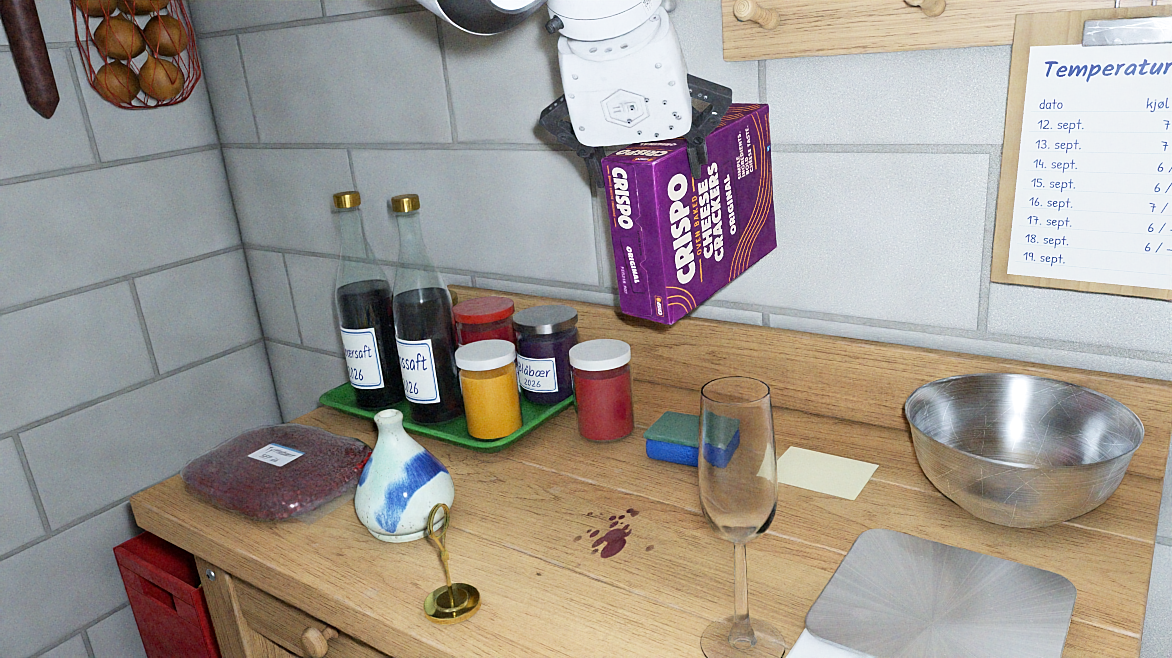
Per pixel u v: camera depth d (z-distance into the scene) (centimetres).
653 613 70.9
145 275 154.8
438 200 132.9
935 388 87.7
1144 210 73.7
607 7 59.4
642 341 115.4
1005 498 73.5
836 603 66.5
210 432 169.3
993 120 83.6
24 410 141.2
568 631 69.7
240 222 167.5
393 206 101.6
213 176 162.9
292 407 178.5
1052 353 87.4
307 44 139.1
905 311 95.0
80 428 148.9
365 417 112.0
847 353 98.3
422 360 105.1
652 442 95.1
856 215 94.7
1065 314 85.5
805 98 93.8
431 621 72.3
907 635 62.5
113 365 152.1
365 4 128.5
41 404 143.2
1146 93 70.9
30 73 121.1
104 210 147.4
